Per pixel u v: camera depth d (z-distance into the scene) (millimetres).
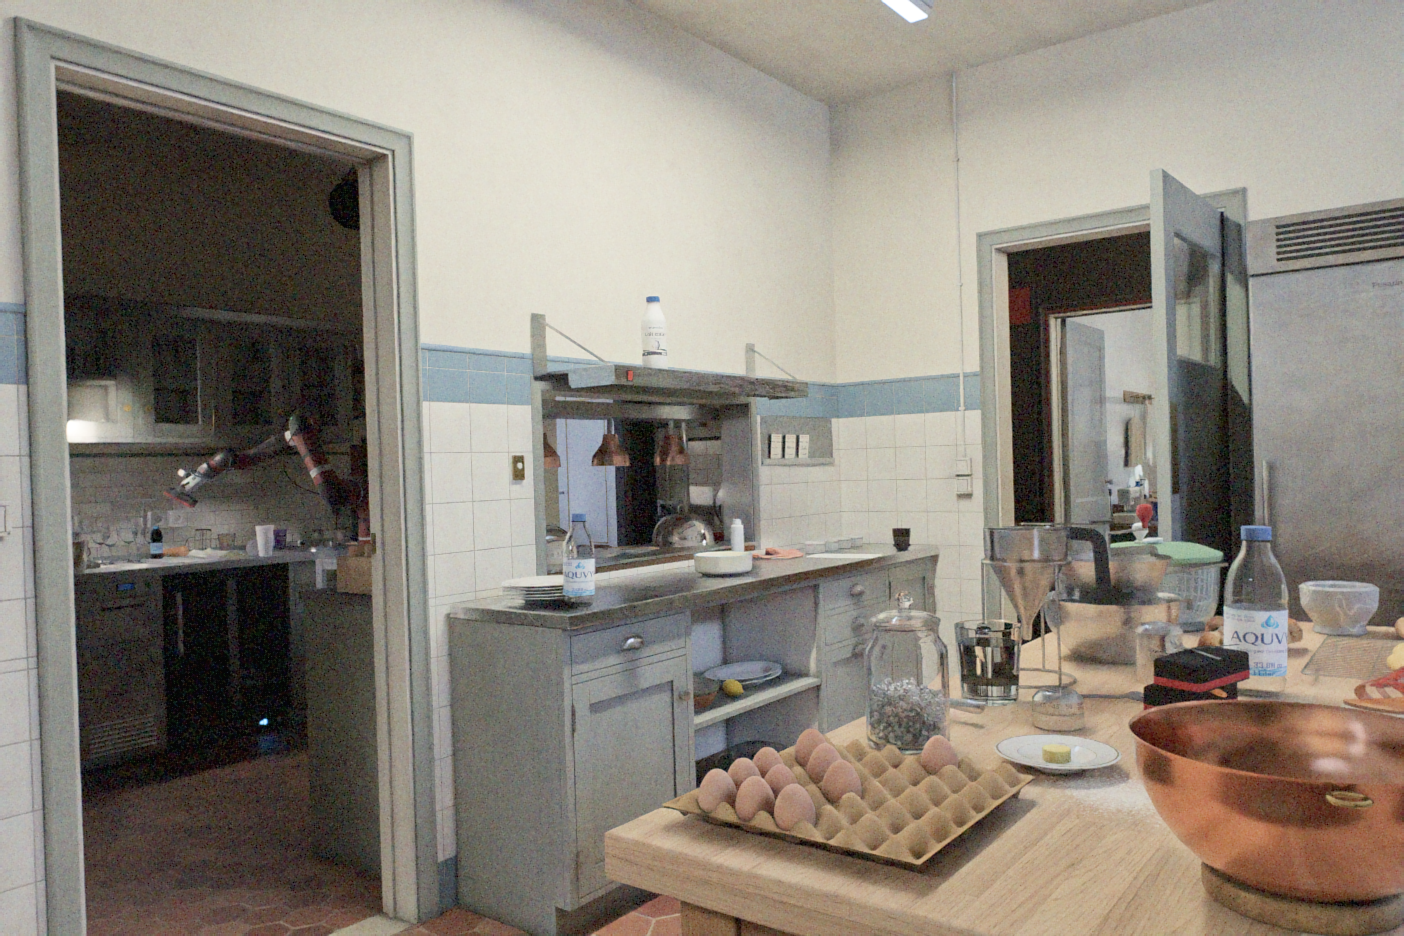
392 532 2903
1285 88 3704
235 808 3962
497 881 2886
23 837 2111
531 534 3266
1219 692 1418
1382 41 3523
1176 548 2153
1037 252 6617
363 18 2806
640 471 8631
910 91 4599
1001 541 1692
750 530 4287
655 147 3809
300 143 2742
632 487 8545
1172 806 833
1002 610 4403
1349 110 3586
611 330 3596
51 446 2158
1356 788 734
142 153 5231
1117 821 1052
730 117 4203
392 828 2936
